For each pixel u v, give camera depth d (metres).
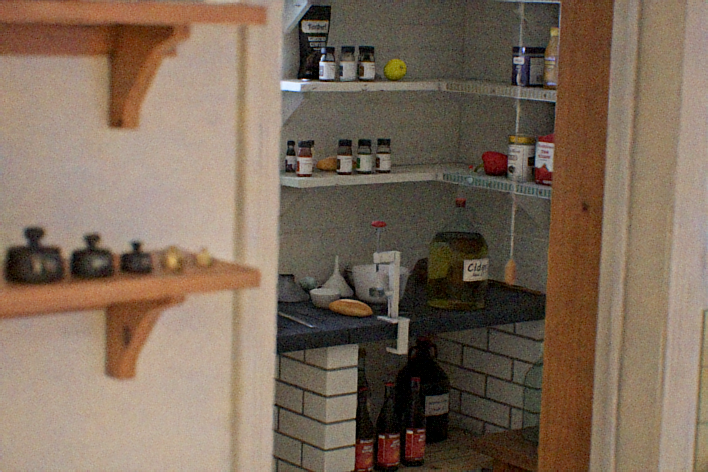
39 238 1.884
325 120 4.935
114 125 2.063
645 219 2.787
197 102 2.153
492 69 5.126
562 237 3.044
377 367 5.188
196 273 1.970
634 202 2.804
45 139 2.027
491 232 5.177
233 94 2.185
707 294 2.831
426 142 5.187
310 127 4.906
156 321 2.050
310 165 4.694
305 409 4.499
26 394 2.058
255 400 2.255
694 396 2.847
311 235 4.961
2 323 2.024
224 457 2.256
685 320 2.783
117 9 1.848
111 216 2.098
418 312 4.634
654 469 2.809
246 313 2.220
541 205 4.934
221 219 2.201
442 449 4.934
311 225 4.956
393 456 4.670
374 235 5.109
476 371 5.116
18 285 1.854
